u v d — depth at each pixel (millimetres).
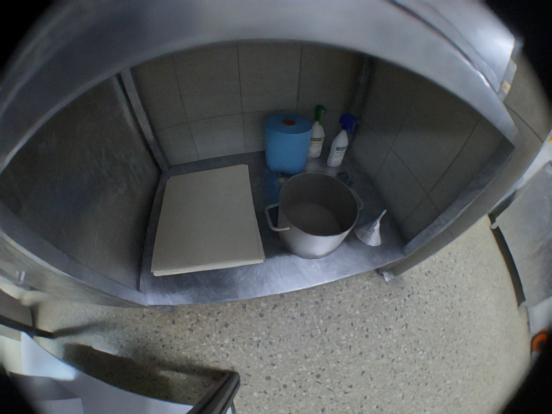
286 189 546
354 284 683
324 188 590
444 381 325
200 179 744
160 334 550
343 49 491
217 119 708
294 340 567
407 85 393
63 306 507
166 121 647
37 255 121
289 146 637
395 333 539
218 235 590
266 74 576
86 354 402
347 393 421
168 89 533
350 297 653
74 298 370
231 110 686
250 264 540
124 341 501
